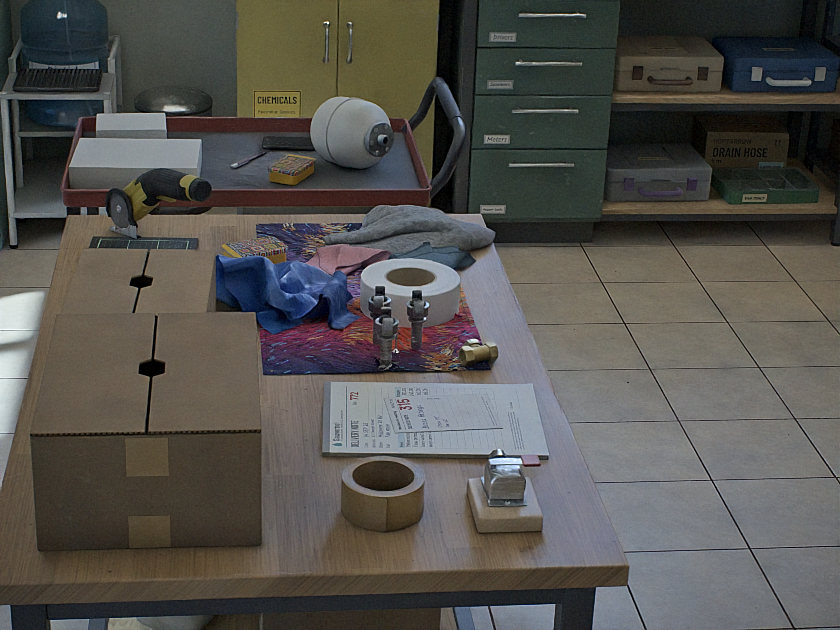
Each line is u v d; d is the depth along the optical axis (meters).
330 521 1.986
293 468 2.104
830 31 5.547
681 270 5.010
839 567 3.475
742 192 5.178
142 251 2.466
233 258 2.550
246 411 1.908
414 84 5.092
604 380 4.275
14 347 4.328
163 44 5.338
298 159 3.221
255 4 4.937
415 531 1.972
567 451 2.173
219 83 5.411
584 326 4.593
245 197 3.053
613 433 4.002
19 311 4.544
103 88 4.866
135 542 1.908
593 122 4.975
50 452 1.849
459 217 2.986
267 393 2.299
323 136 3.229
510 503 1.993
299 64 5.026
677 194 5.136
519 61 4.853
